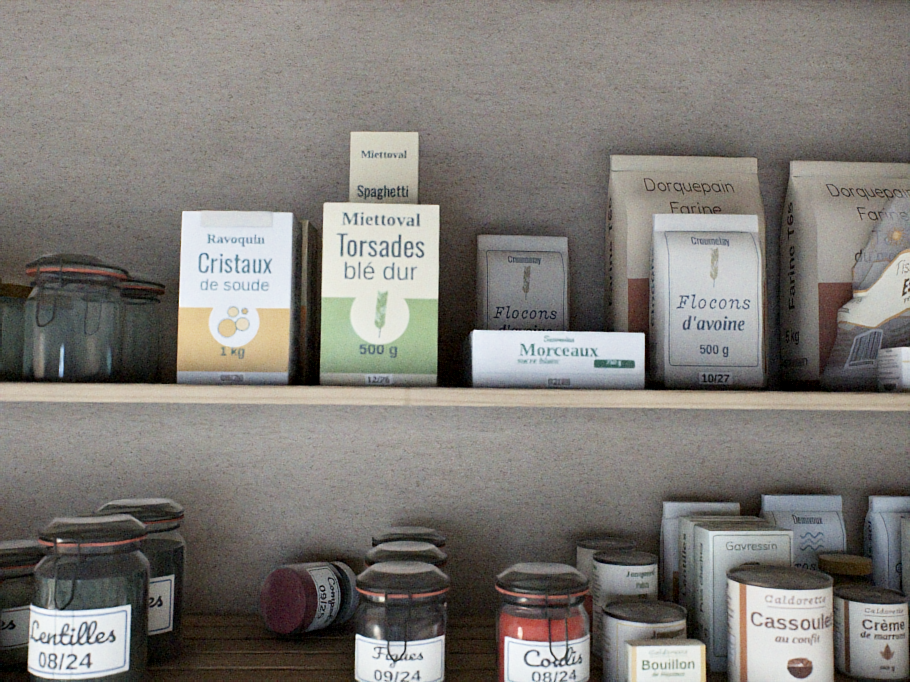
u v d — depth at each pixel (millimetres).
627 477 1211
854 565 1015
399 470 1197
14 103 1208
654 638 865
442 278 1217
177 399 781
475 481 1200
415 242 834
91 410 1186
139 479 1183
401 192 920
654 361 971
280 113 1222
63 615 797
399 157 922
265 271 829
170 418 1190
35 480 1177
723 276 949
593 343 834
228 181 1214
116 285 857
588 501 1206
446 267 1218
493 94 1237
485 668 948
